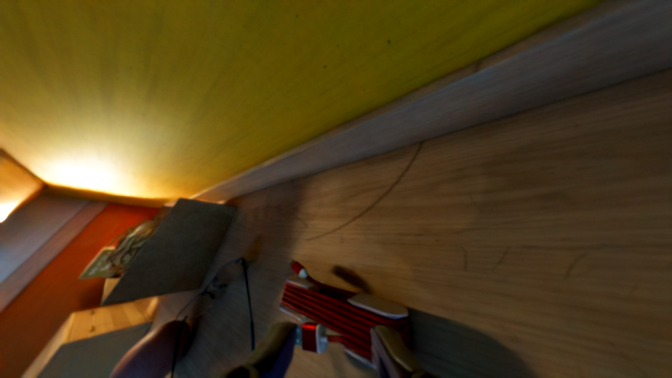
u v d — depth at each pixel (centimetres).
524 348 6.9
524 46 8.1
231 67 10.5
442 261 9.9
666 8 6.4
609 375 5.7
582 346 6.2
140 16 8.1
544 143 10.0
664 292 5.8
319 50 9.4
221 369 15.4
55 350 22.4
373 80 11.1
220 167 25.6
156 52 9.7
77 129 17.1
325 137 15.4
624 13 6.5
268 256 19.9
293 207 22.2
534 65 8.5
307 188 22.6
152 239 23.1
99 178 31.9
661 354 5.4
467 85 9.7
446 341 8.2
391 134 14.3
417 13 7.8
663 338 5.5
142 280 21.4
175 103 13.4
